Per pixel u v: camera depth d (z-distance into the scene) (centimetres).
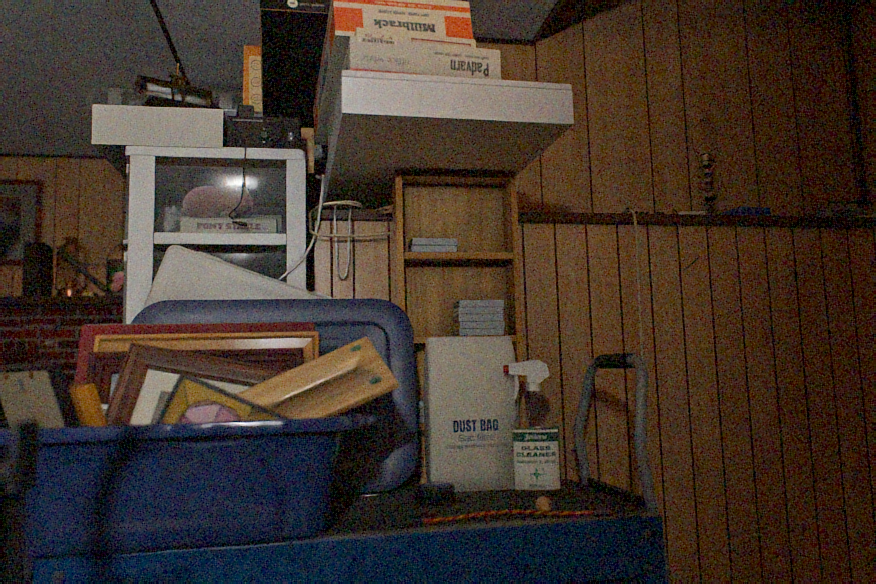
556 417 179.9
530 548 115.5
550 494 142.2
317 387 120.3
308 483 107.8
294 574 108.4
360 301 159.0
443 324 171.5
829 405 194.3
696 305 190.6
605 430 181.8
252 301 154.8
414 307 170.7
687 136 246.9
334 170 166.2
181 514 104.1
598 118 241.5
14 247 433.4
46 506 100.6
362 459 150.4
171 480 103.7
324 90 169.9
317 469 108.3
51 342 421.6
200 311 152.3
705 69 251.4
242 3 210.9
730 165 248.7
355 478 147.9
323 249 174.2
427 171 167.9
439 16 155.1
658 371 186.4
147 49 305.6
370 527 116.5
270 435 106.4
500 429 149.8
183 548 106.1
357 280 174.8
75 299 415.9
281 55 171.9
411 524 115.1
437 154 156.2
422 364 169.4
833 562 189.0
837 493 191.6
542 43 241.1
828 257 199.8
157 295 154.5
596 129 240.9
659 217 190.4
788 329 194.8
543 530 116.2
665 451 184.1
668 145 245.2
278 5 155.3
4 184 435.1
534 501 135.1
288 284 162.4
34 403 106.3
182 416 104.6
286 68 177.6
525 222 183.6
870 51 254.0
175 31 226.9
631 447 182.6
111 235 445.2
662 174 243.4
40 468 100.3
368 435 152.0
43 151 437.0
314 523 108.8
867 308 200.1
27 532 100.3
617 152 241.3
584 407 155.3
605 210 238.0
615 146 241.5
